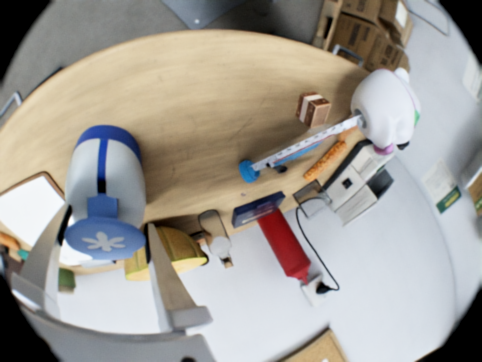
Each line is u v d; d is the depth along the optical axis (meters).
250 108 0.143
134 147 0.105
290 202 0.477
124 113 0.090
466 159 0.322
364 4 0.369
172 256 0.175
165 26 0.502
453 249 0.401
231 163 0.197
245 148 0.187
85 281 0.276
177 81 0.094
